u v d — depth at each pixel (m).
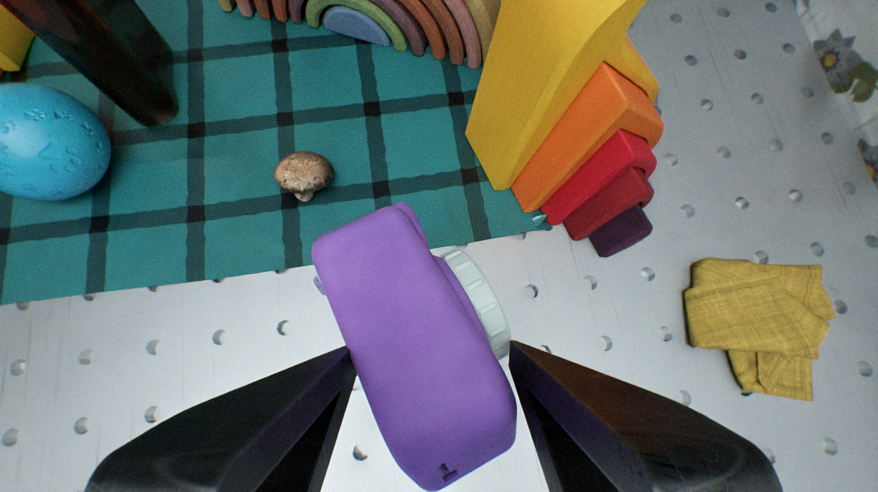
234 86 0.425
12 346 0.356
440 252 0.386
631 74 0.289
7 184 0.327
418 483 0.132
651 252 0.390
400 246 0.148
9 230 0.381
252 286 0.374
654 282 0.383
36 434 0.339
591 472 0.105
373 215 0.160
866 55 0.405
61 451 0.337
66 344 0.358
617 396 0.091
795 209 0.405
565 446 0.111
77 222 0.385
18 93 0.322
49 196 0.347
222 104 0.420
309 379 0.105
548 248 0.389
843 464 0.347
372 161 0.407
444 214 0.395
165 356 0.357
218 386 0.352
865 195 0.410
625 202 0.326
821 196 0.409
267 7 0.429
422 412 0.117
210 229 0.386
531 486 0.337
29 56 0.428
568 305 0.376
